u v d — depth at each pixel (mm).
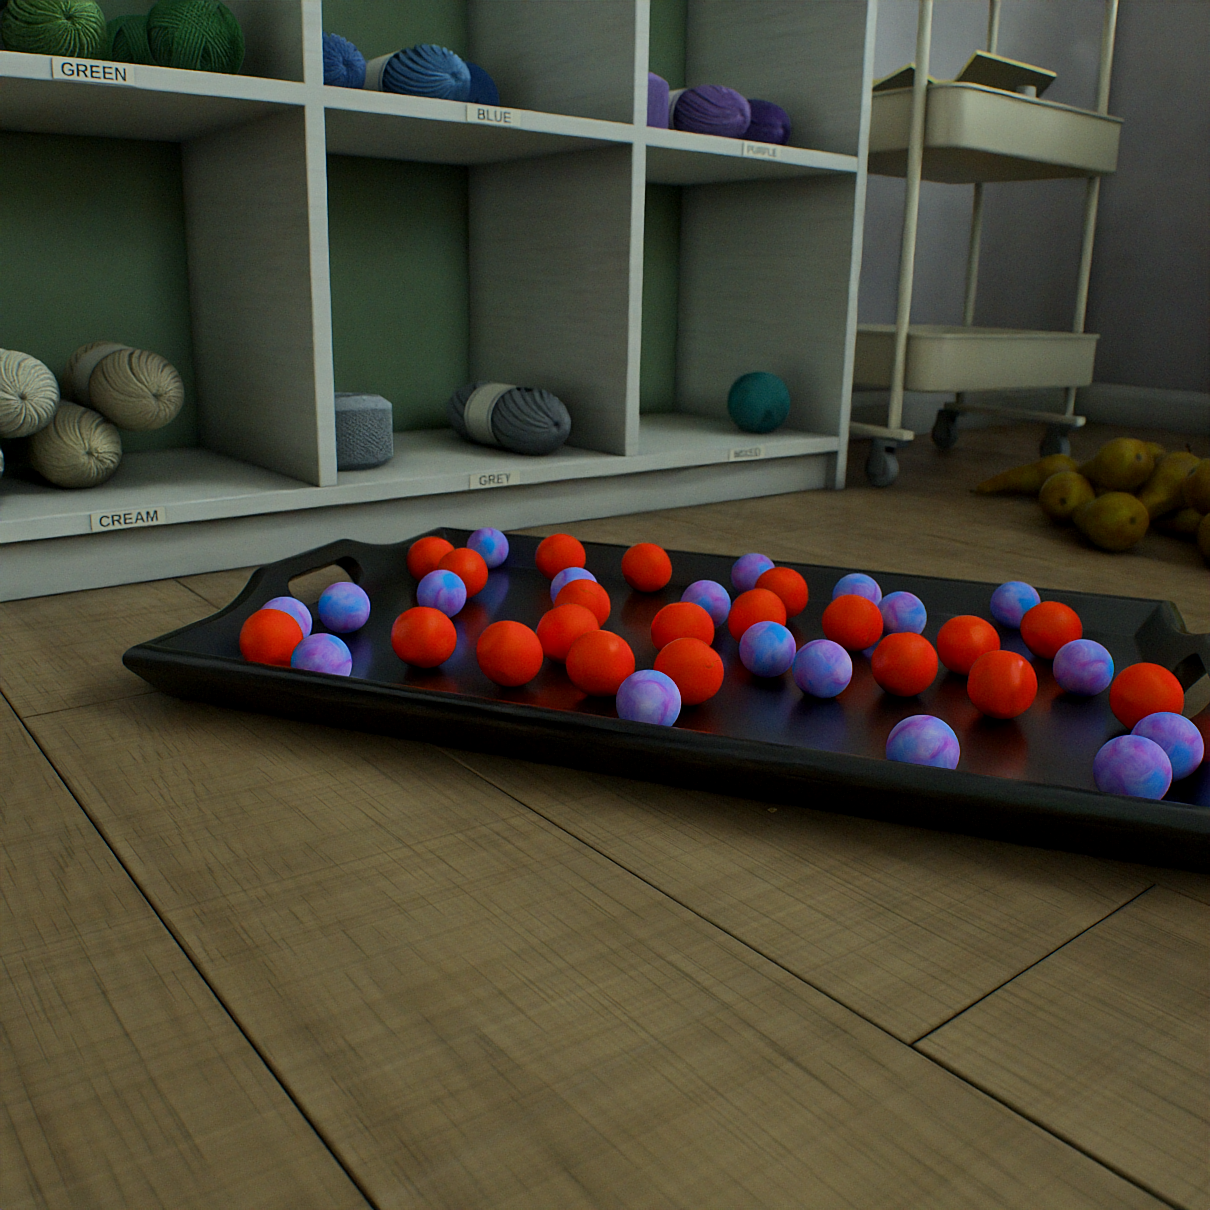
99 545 921
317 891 472
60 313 1133
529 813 548
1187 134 2155
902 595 779
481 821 539
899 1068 370
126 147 1135
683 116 1281
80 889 468
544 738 581
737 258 1537
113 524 904
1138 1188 317
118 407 967
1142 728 558
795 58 1403
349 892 472
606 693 657
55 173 1099
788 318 1482
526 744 592
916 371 1425
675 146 1175
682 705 653
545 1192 315
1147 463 1194
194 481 1034
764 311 1514
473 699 596
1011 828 515
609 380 1230
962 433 2116
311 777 582
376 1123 340
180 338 1215
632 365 1206
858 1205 312
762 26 1436
